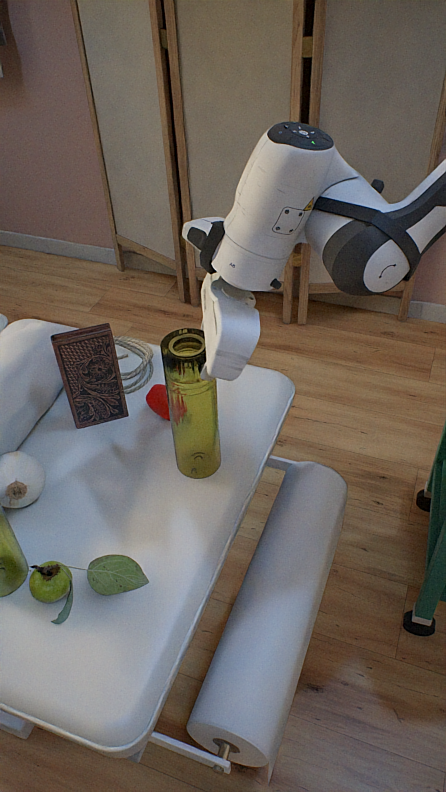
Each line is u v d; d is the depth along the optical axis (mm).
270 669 895
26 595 839
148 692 748
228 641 934
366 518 1654
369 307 2335
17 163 2494
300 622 966
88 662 769
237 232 697
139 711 732
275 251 701
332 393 2016
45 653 779
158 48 1806
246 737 829
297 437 1878
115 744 719
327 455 1821
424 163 1881
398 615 1451
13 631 802
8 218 2707
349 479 1753
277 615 949
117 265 2596
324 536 1074
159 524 916
